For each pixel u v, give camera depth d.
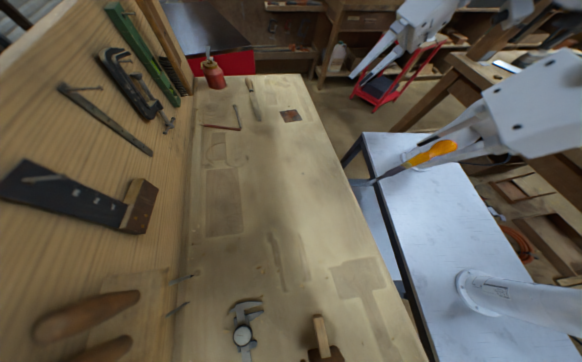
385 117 1.942
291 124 0.634
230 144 0.572
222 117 0.634
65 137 0.199
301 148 0.579
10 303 0.138
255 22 1.744
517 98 0.189
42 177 0.151
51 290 0.164
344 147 1.687
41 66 0.187
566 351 0.410
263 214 0.458
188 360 0.314
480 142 0.210
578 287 0.999
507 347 0.408
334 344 0.335
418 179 0.636
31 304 0.150
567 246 1.130
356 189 1.105
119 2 0.306
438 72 2.313
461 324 0.425
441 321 0.426
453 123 0.261
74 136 0.209
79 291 0.187
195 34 0.875
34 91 0.177
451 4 0.240
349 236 0.441
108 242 0.229
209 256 0.401
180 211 0.432
